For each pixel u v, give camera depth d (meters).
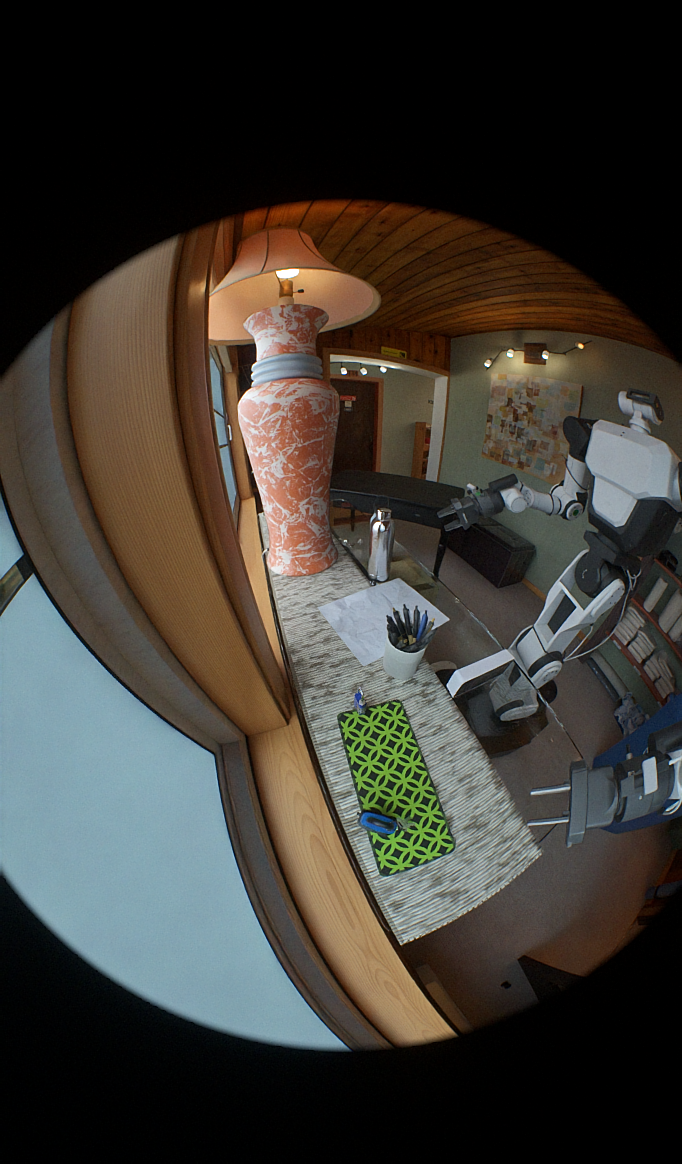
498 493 0.579
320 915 0.195
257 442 0.449
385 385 2.555
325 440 0.487
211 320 0.203
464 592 1.927
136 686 0.197
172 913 0.063
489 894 0.165
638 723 0.795
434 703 0.438
